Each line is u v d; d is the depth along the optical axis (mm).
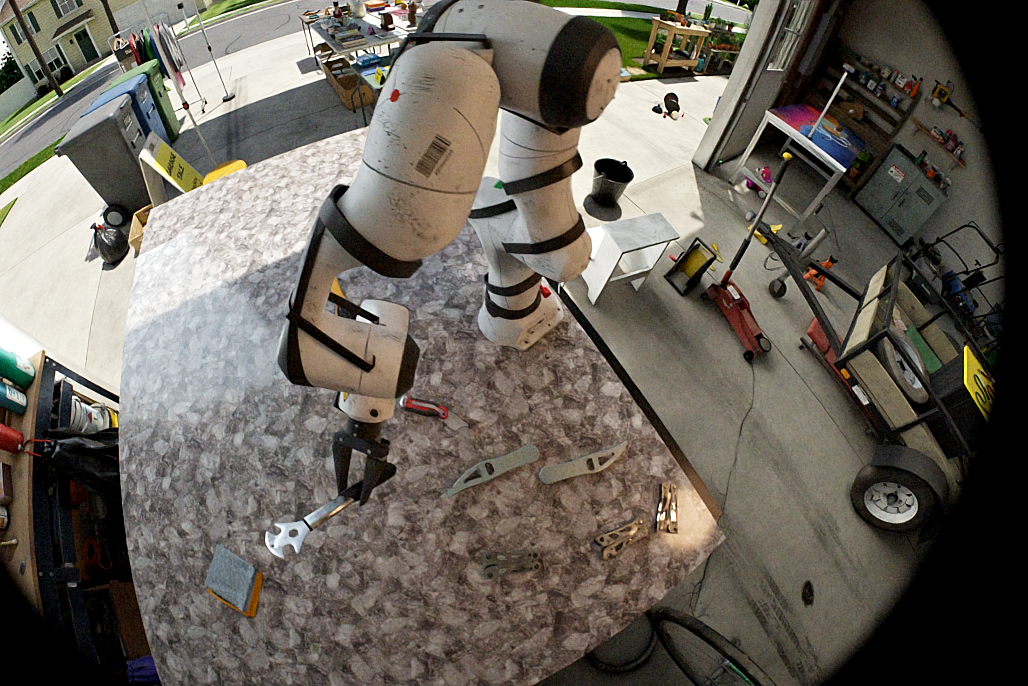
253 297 897
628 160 2800
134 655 455
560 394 744
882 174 2272
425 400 718
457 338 831
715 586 970
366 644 427
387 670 396
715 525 536
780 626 764
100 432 802
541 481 629
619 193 2280
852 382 1119
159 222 1110
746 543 1062
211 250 1009
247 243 1024
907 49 1534
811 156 3315
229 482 597
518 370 781
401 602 484
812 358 1613
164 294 897
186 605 413
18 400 534
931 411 694
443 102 226
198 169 2825
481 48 251
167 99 3082
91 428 852
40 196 2942
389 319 459
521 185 452
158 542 484
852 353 1095
